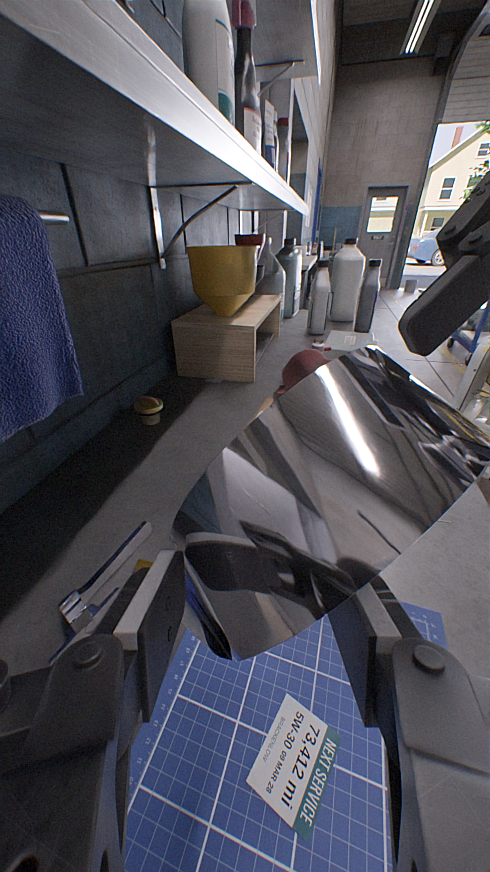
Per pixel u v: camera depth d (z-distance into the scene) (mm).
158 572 87
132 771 207
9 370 279
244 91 562
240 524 79
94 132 300
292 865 176
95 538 371
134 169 468
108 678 54
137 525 387
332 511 70
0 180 356
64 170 439
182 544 101
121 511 407
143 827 187
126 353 629
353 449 74
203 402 672
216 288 692
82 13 133
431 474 71
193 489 88
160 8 597
